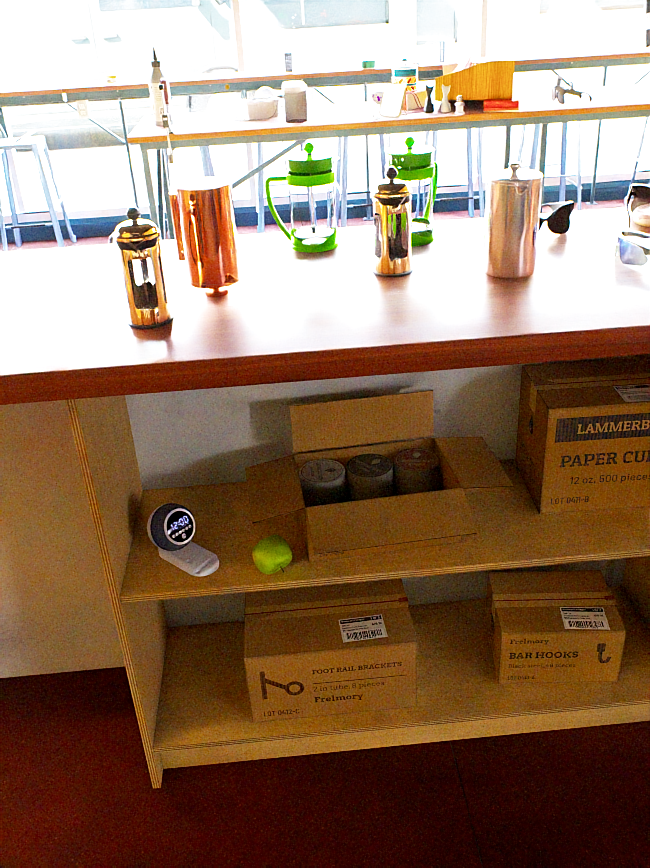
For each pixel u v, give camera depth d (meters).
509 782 1.869
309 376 1.337
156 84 3.598
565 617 1.910
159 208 3.886
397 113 3.548
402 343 1.326
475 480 1.700
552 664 1.919
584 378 1.796
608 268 1.600
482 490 1.904
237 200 6.182
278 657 1.799
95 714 2.106
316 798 1.857
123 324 1.465
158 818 1.833
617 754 1.920
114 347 1.373
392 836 1.766
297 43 9.195
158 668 1.994
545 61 5.542
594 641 1.882
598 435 1.718
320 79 5.527
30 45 8.954
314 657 1.807
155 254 1.394
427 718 1.876
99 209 6.134
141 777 1.930
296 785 1.890
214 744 1.853
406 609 1.902
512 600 1.970
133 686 1.746
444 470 1.798
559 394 1.737
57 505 1.985
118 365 1.306
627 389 1.739
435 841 1.751
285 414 1.916
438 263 1.681
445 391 1.920
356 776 1.903
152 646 1.941
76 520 2.009
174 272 1.717
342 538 1.583
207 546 1.767
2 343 1.414
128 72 9.143
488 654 2.041
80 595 2.118
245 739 1.853
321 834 1.779
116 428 1.738
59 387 1.311
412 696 1.887
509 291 1.514
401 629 1.845
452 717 1.875
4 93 5.376
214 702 1.949
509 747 1.953
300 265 1.716
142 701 1.775
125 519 1.754
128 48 9.043
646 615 2.099
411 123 3.533
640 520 1.771
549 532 1.750
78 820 1.839
